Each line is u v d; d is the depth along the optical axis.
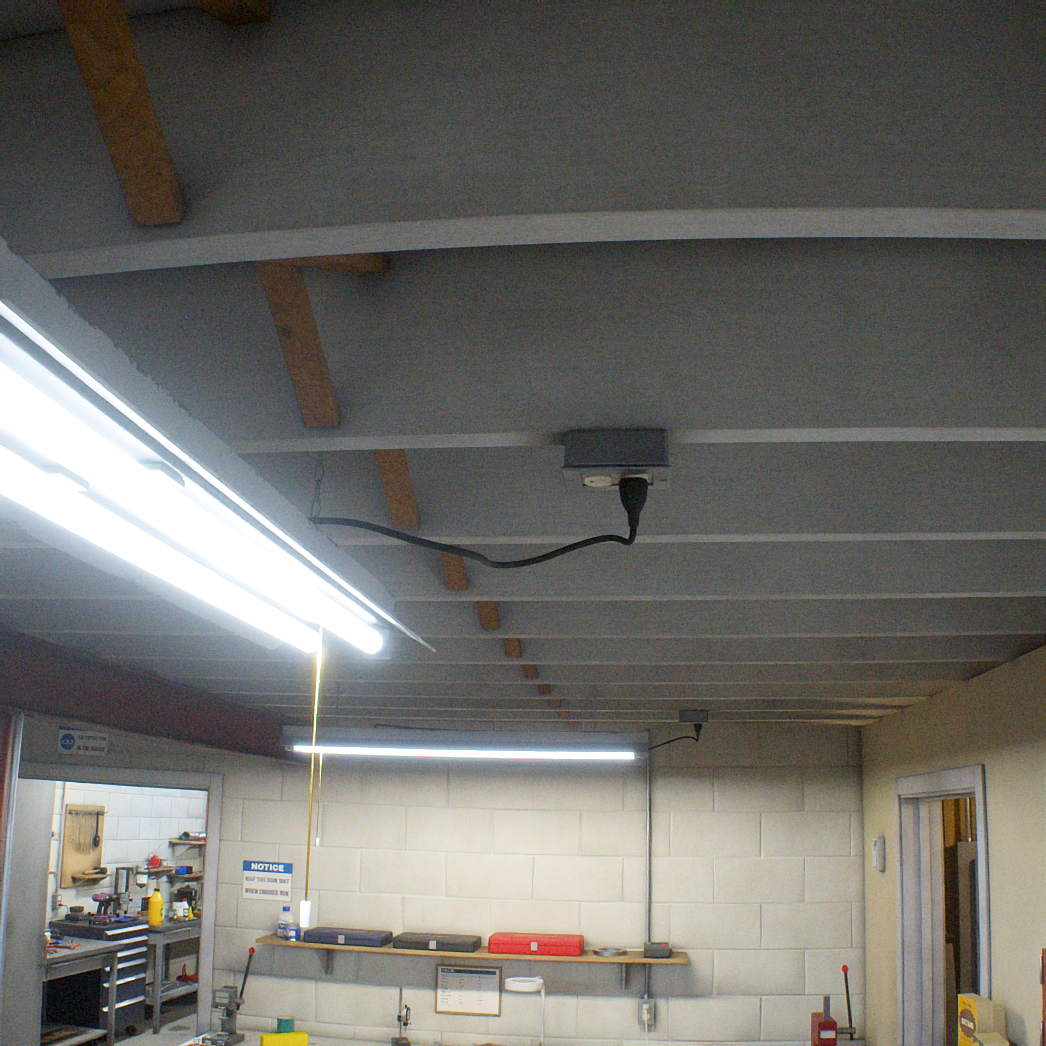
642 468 1.031
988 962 2.591
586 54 0.709
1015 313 1.046
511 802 4.567
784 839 4.386
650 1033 4.230
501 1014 4.322
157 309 1.169
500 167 0.690
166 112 0.741
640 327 1.090
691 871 4.398
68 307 0.549
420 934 4.361
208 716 3.719
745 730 4.534
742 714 4.136
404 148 0.704
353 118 0.717
